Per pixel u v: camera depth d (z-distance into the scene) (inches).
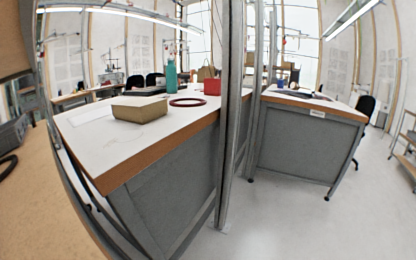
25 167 5.32
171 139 12.00
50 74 103.12
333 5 136.07
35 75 14.29
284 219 31.71
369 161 48.68
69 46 113.93
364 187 34.17
